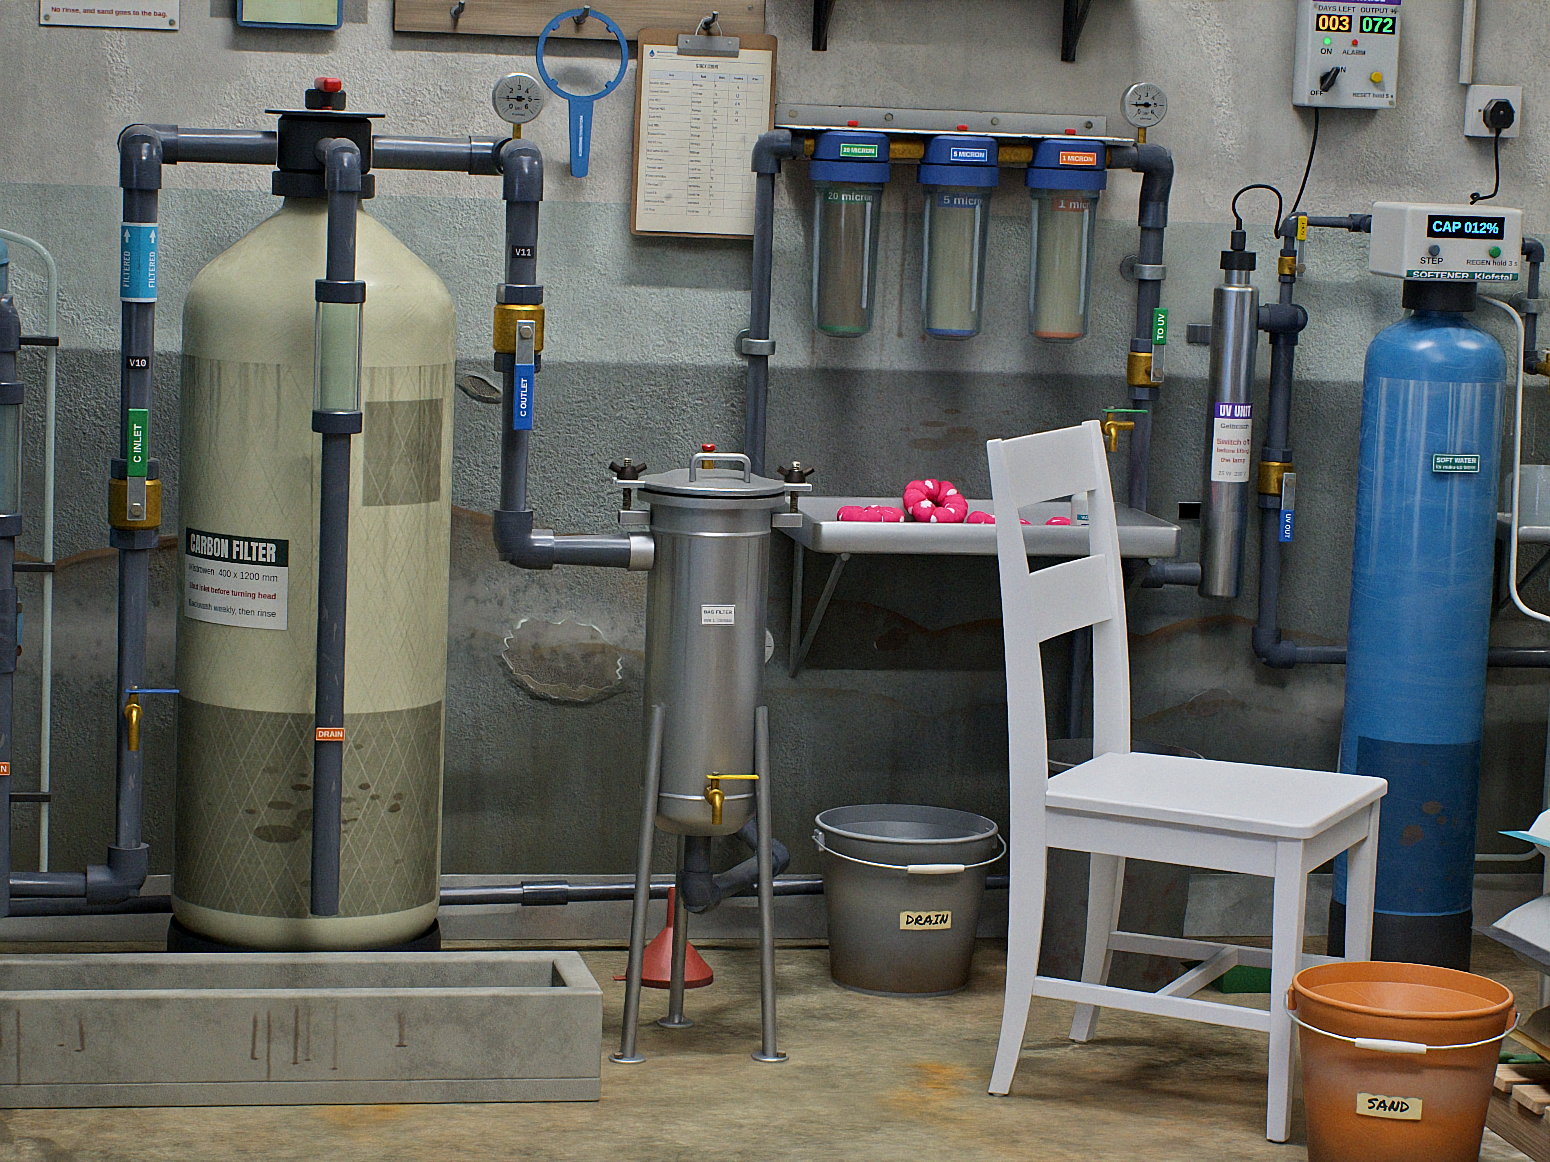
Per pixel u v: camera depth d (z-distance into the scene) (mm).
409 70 6052
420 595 5503
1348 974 5184
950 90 6223
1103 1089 5475
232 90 6003
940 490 6250
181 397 5528
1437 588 6125
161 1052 5173
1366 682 6192
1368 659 6186
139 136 5262
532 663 6216
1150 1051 5704
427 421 5475
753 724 5519
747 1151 5084
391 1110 5215
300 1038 5208
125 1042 5162
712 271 6188
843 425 6265
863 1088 5428
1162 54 6283
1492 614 6527
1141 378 6220
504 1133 5124
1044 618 5423
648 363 6189
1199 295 6351
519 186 5381
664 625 5482
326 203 5482
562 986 5365
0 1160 4906
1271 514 6349
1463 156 6407
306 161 5466
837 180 6016
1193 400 6374
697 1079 5440
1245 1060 5673
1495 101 6344
